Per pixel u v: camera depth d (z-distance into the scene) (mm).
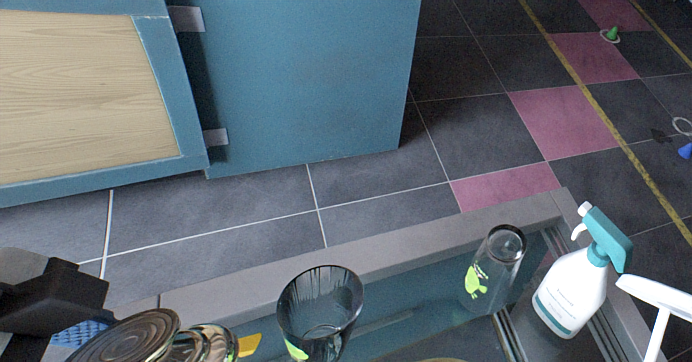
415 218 1912
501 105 2534
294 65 1572
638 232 2240
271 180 1832
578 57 3100
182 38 1362
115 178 1532
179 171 1619
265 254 1646
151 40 1288
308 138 1831
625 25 3611
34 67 1254
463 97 2481
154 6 1237
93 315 428
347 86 1732
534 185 2226
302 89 1654
